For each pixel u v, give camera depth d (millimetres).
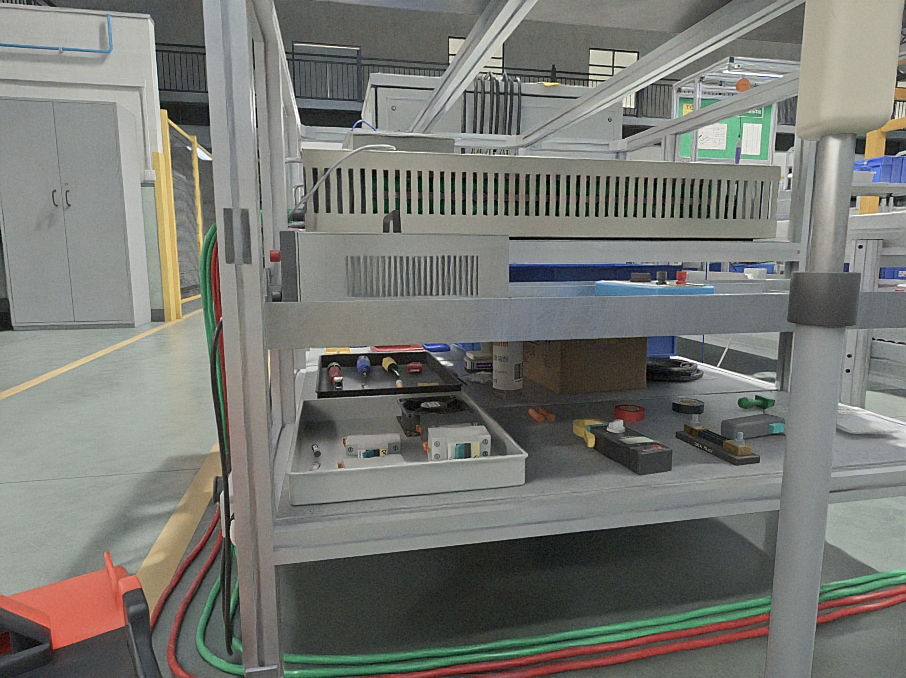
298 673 817
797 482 521
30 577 1080
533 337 732
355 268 761
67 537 1233
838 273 480
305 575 1085
